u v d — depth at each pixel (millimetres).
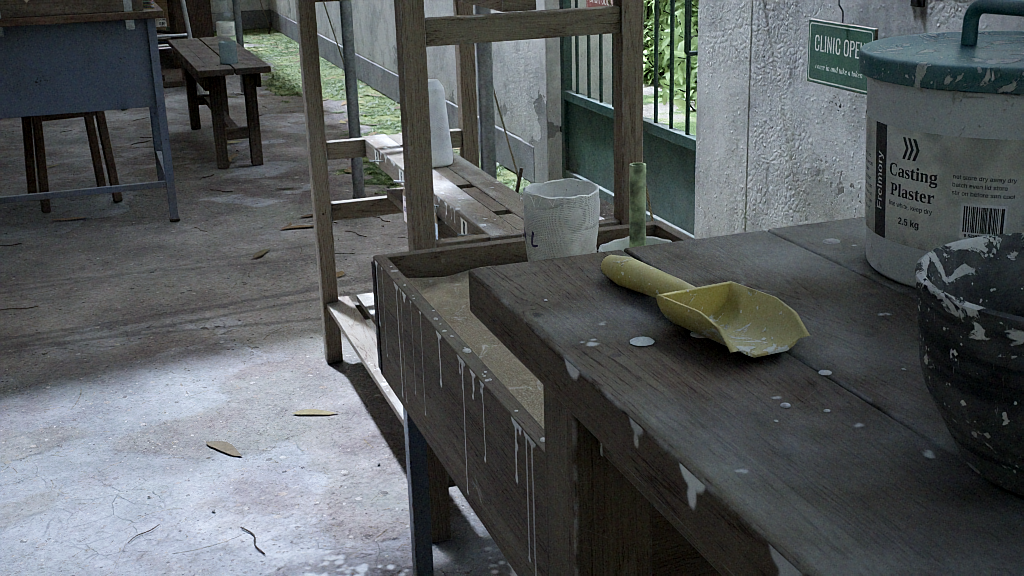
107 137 4741
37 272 3946
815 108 2920
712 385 704
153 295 3682
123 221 4535
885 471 597
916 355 739
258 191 4931
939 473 593
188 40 6192
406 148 2011
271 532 2291
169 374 3067
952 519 551
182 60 5985
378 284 1923
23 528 2337
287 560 2193
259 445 2654
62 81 4260
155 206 4742
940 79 789
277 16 10577
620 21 2067
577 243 1787
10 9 4119
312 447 2636
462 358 1503
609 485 906
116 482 2509
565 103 4569
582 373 731
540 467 1265
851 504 566
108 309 3569
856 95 2758
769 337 754
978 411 544
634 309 834
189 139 6035
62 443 2697
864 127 2745
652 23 7350
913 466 601
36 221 4573
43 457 2632
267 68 5190
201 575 2154
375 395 2897
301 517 2342
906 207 842
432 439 1710
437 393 1647
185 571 2169
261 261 3988
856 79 2633
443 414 1630
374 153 2883
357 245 4135
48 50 4217
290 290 3687
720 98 3348
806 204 3012
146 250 4154
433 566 2157
